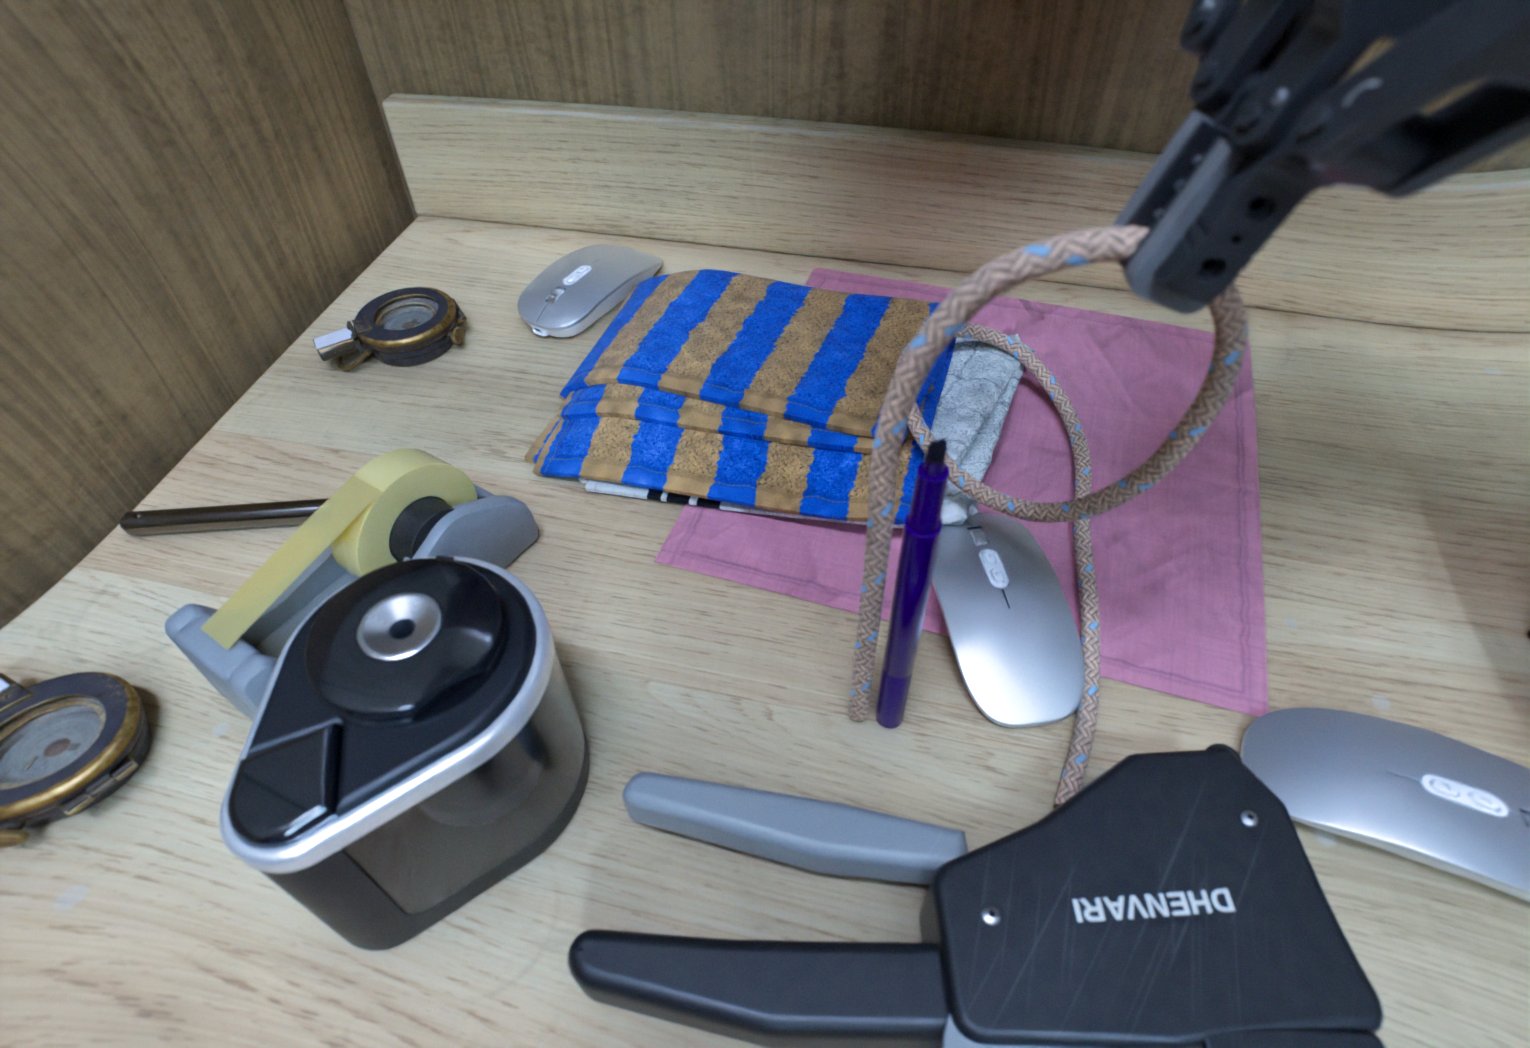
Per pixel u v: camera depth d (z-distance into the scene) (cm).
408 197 68.9
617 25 55.3
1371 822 31.3
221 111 50.1
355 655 27.0
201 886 32.4
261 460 48.5
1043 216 55.9
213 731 36.9
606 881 32.5
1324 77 16.2
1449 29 14.0
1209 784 30.2
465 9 56.6
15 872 33.2
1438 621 39.8
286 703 27.1
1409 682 37.6
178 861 33.0
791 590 41.4
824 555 43.0
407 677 26.5
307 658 27.2
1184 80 50.1
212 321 51.9
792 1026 26.1
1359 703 36.9
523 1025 29.1
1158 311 56.9
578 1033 29.0
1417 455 47.4
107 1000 30.1
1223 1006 25.4
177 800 34.7
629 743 36.3
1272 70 17.1
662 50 55.9
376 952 30.8
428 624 27.8
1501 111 14.9
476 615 28.1
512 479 47.1
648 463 45.3
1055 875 28.2
